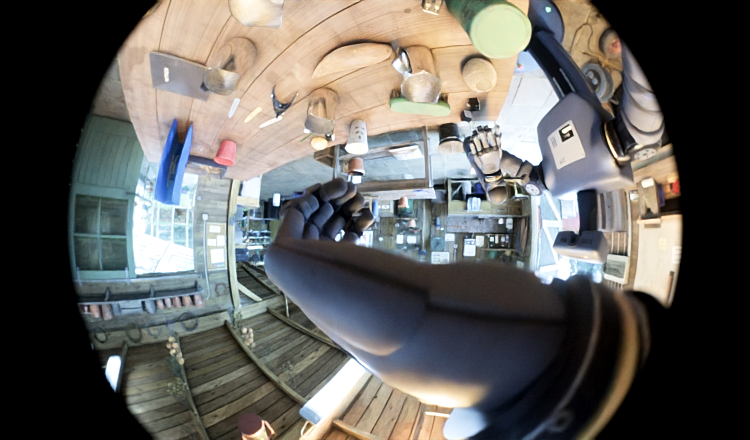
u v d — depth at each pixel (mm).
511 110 962
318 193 95
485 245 3248
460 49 185
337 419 612
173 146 300
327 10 120
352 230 138
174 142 297
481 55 181
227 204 1881
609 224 145
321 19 137
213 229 1663
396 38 189
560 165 261
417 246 3867
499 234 2961
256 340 1506
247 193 2203
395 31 172
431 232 3853
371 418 683
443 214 3741
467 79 224
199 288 1330
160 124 196
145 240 1533
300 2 91
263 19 79
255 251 6258
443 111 357
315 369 1238
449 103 369
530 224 2129
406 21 146
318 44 196
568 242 233
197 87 171
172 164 334
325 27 157
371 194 1762
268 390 793
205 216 1521
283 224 69
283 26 132
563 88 203
